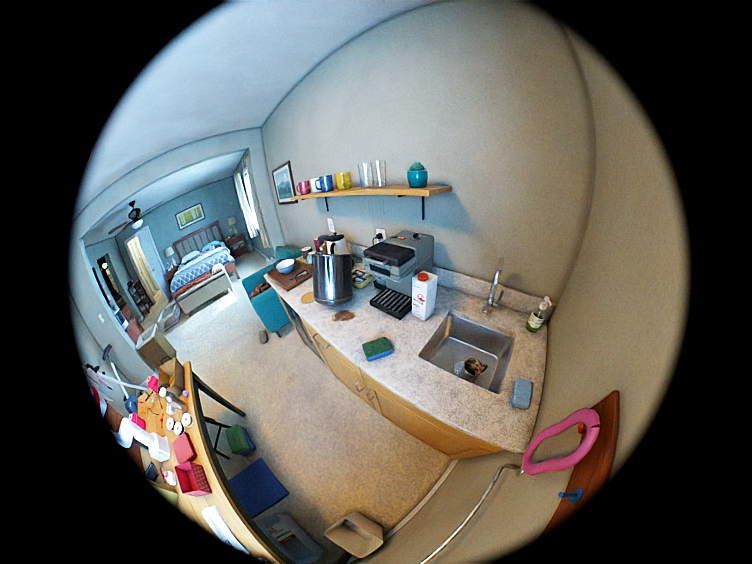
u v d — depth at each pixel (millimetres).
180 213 2812
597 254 268
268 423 953
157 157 635
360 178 976
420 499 483
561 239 452
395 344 639
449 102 480
